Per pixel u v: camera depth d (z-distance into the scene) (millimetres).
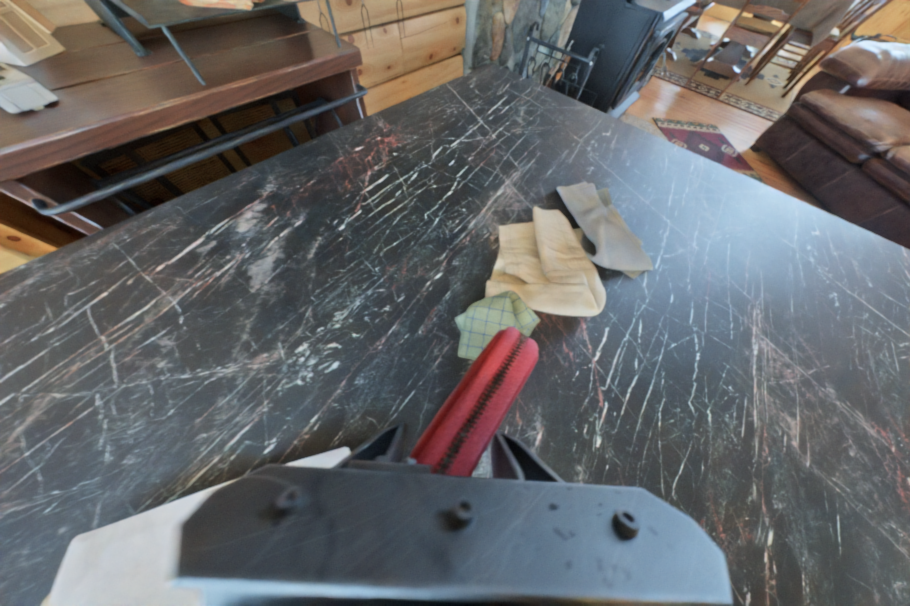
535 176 487
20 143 326
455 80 658
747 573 227
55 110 364
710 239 441
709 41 3609
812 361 339
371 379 281
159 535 196
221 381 267
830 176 1728
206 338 287
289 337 296
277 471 56
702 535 52
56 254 322
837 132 1667
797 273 418
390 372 286
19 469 220
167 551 195
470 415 112
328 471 57
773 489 261
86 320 286
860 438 294
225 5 395
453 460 103
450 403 120
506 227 404
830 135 1691
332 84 677
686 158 566
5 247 395
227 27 551
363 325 310
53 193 407
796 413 302
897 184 1460
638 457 265
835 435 294
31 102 353
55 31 477
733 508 250
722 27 4074
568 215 440
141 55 458
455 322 323
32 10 406
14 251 403
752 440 283
